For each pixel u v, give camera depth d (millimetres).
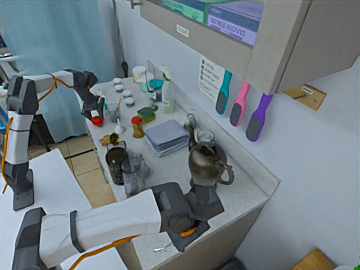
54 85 821
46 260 300
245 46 374
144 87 1359
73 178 925
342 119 511
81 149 2209
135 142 1026
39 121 1959
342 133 522
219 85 888
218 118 978
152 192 385
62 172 948
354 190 541
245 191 832
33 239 337
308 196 673
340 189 573
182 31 535
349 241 599
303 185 677
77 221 328
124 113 1199
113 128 1098
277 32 312
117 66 2466
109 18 2089
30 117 780
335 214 610
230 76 755
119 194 813
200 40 482
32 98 753
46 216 328
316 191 641
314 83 542
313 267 643
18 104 733
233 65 415
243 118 825
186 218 371
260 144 789
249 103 770
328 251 674
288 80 364
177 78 1212
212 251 904
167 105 1164
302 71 369
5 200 842
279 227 847
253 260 1121
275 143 723
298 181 689
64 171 953
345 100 492
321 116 554
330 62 399
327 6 296
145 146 1007
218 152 710
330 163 574
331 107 525
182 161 942
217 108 868
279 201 799
